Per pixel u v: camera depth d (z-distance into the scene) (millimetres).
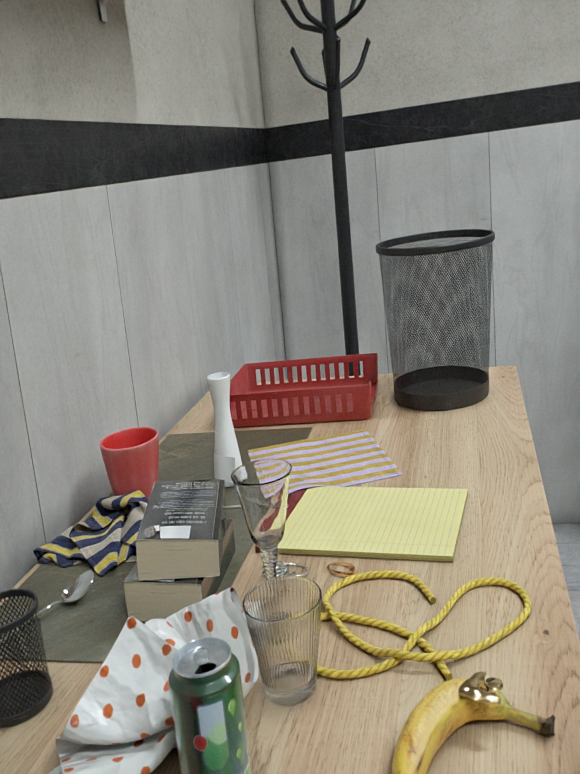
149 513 1031
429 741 689
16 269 1208
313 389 1630
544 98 2535
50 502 1279
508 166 2607
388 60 2619
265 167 2747
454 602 937
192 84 2035
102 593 1075
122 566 1143
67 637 980
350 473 1363
